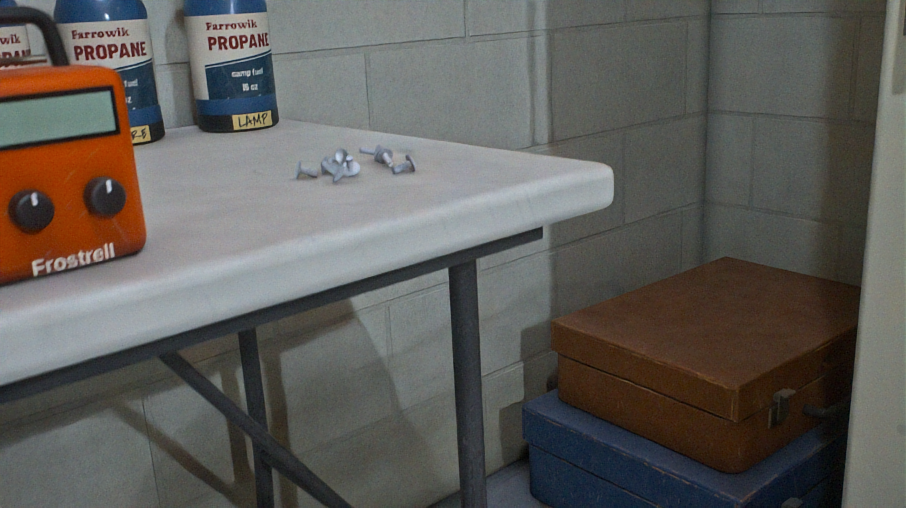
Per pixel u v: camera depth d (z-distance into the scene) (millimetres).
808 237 1798
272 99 1051
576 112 1630
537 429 1524
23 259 484
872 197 926
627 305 1570
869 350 966
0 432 1055
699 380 1287
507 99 1507
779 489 1293
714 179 1937
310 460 1373
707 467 1313
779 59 1759
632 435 1417
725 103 1874
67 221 496
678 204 1905
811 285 1624
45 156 482
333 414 1385
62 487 1118
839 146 1705
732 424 1265
